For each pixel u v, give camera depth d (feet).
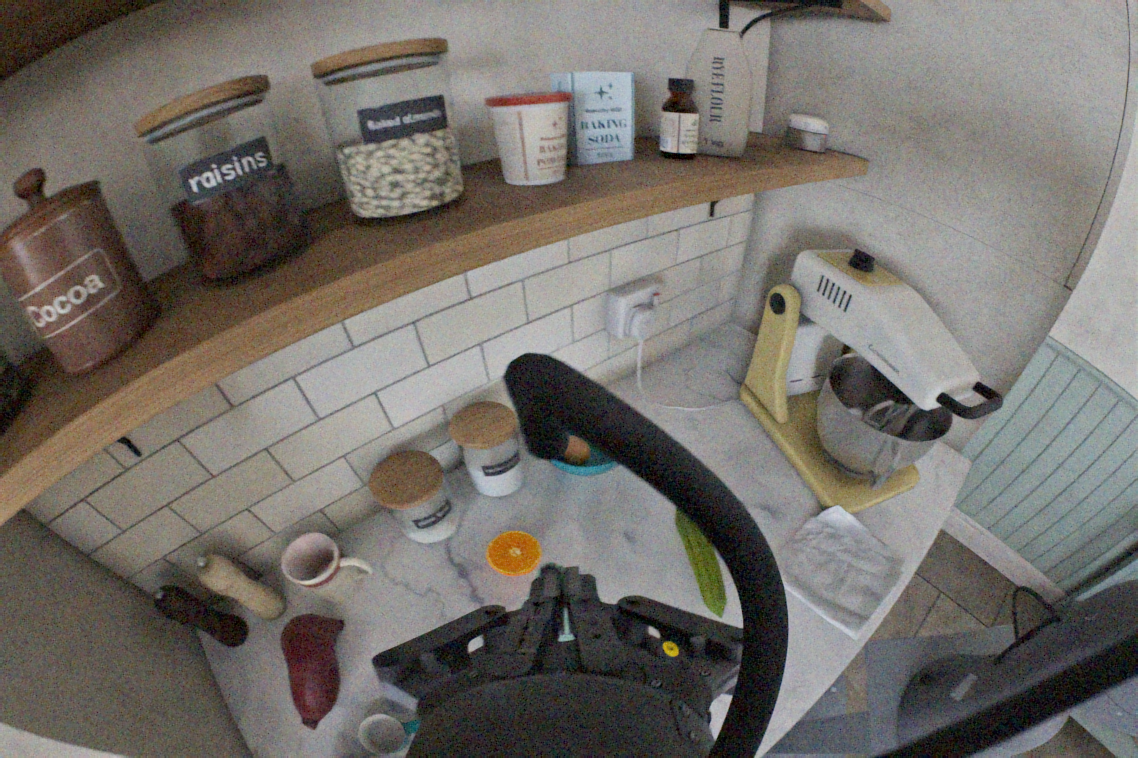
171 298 0.802
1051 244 1.264
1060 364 2.829
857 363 2.135
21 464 0.445
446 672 0.442
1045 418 3.194
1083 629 0.722
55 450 0.496
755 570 0.201
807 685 1.493
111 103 0.534
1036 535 3.697
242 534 1.696
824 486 2.096
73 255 0.470
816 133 1.624
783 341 2.181
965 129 1.276
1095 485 2.831
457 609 1.845
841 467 2.137
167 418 1.206
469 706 0.264
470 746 0.217
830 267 1.831
